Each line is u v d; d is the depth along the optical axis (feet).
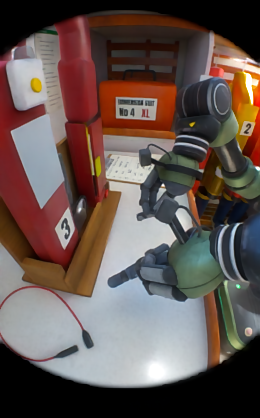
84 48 0.861
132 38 3.268
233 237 0.475
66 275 0.928
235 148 1.041
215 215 4.785
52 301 1.011
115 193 1.819
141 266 0.672
